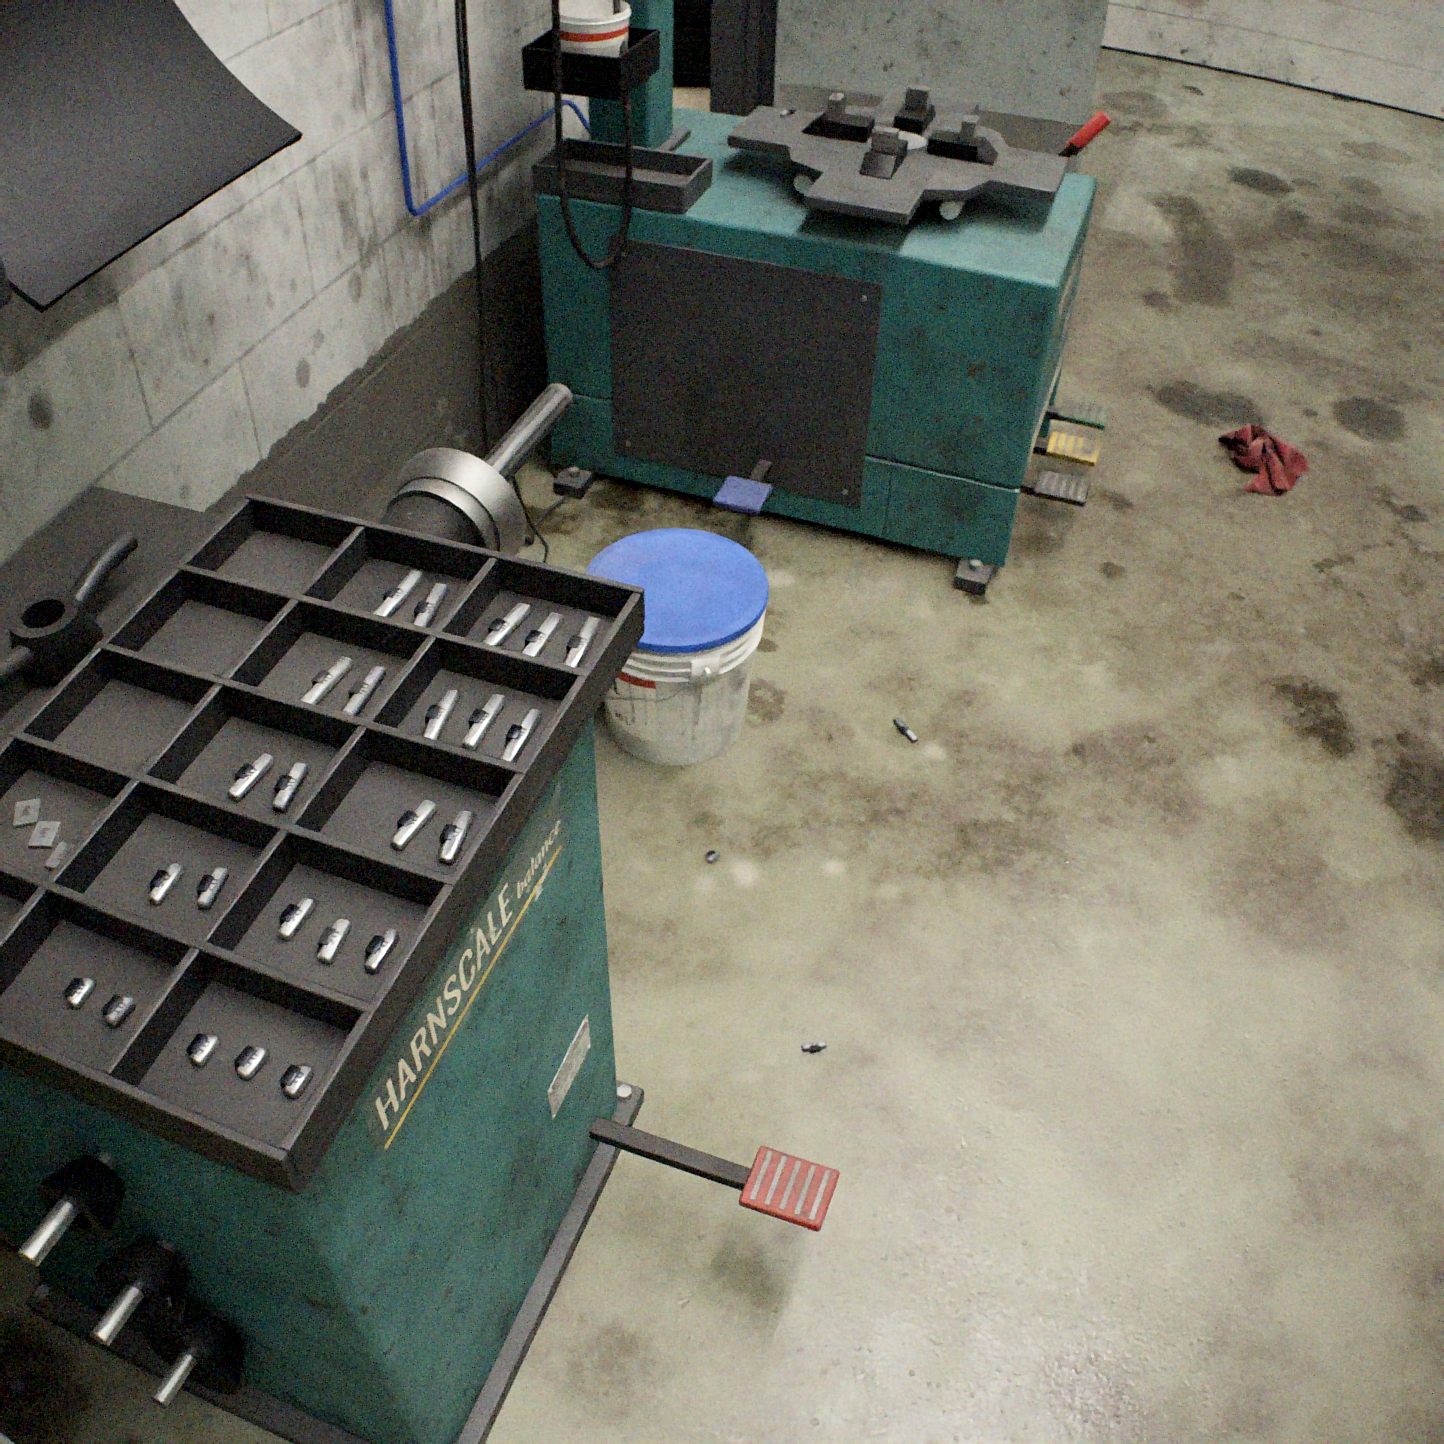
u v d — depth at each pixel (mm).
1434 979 1859
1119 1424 1431
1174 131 4201
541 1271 1529
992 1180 1648
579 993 1381
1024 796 2104
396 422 2327
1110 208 3709
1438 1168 1647
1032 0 3373
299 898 920
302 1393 1323
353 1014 824
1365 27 4395
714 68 3812
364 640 1094
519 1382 1464
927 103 2267
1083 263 3440
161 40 1367
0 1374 1434
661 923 1924
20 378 1468
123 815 940
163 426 1740
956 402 2259
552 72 2044
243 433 1916
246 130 1413
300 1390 1316
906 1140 1688
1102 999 1839
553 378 2524
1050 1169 1659
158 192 1305
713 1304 1534
